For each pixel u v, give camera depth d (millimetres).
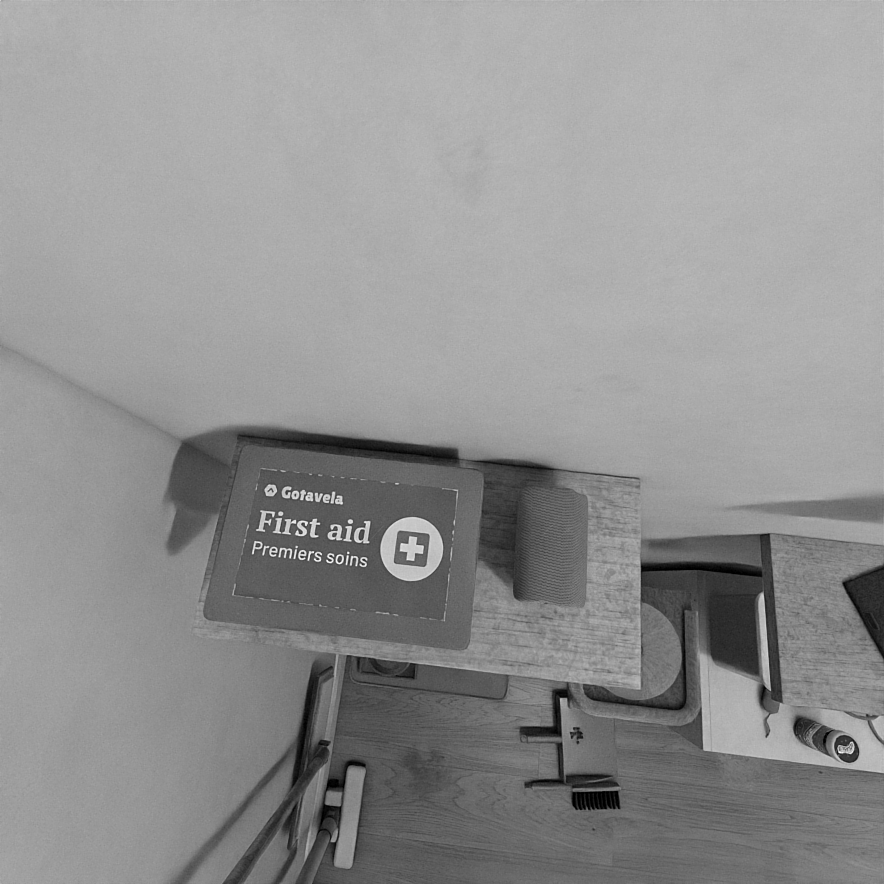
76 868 409
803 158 115
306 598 349
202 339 252
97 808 428
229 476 430
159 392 348
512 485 428
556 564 356
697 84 102
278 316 219
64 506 355
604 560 410
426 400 302
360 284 187
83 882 420
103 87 118
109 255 187
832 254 144
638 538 416
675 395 253
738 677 1104
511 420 321
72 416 353
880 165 115
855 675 586
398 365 256
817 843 1391
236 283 197
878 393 226
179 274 195
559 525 364
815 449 309
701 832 1399
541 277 170
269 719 878
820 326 180
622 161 122
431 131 120
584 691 1016
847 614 605
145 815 506
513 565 409
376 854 1383
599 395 265
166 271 194
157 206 157
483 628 395
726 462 357
